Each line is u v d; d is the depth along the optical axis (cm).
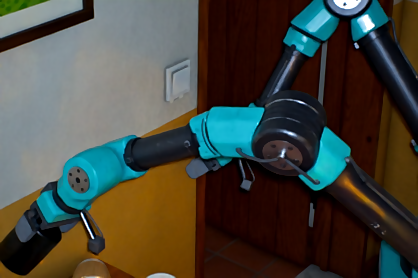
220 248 368.2
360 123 323.4
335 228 346.6
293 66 213.0
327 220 346.1
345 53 316.0
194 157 239.4
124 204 221.9
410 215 165.3
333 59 321.3
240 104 349.1
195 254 253.4
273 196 354.2
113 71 204.9
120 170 173.1
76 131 201.1
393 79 208.6
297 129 152.1
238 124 157.6
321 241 353.1
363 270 347.9
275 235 360.8
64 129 197.9
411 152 328.9
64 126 197.6
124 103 211.1
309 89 326.0
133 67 209.9
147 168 174.4
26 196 194.6
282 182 348.9
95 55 198.8
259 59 335.8
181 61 222.8
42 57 186.7
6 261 182.1
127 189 221.1
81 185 169.3
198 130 162.9
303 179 158.6
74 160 169.1
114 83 206.3
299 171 155.5
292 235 354.8
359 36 208.0
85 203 173.1
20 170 191.1
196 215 247.9
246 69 341.4
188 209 244.3
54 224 177.0
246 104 347.2
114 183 172.6
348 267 349.2
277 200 353.9
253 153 157.4
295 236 354.0
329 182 157.4
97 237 176.0
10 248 181.6
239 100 348.7
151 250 236.4
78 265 202.2
